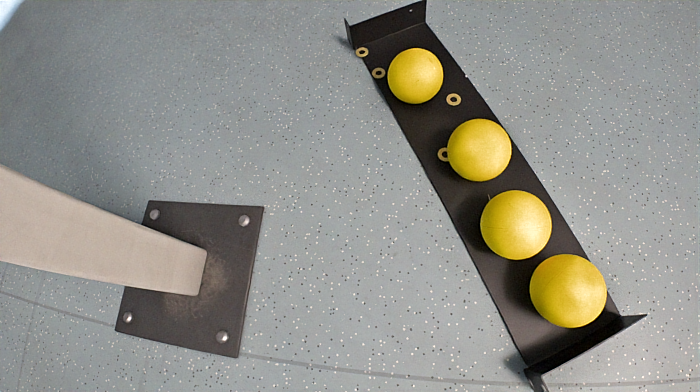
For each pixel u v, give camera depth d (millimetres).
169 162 442
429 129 394
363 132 410
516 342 293
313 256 360
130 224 261
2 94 606
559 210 336
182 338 342
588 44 410
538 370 261
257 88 466
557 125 373
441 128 392
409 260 342
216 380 324
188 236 388
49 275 406
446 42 445
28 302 395
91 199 442
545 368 257
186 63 515
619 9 426
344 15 497
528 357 286
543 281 268
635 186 330
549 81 397
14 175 166
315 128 424
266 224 384
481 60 425
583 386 269
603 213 326
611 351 275
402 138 398
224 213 392
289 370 318
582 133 364
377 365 308
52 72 589
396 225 359
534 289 276
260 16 529
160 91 500
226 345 332
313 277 351
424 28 459
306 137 421
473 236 338
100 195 442
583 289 245
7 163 512
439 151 379
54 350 362
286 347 328
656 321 276
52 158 491
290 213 384
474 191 356
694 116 346
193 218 396
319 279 350
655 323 276
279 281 355
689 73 369
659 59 384
